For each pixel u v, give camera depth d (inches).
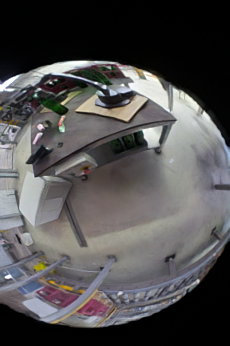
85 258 49.17
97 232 44.82
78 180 47.35
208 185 17.24
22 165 71.17
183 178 26.22
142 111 10.72
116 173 39.46
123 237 39.44
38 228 65.32
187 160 23.67
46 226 60.54
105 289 23.55
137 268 35.41
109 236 42.31
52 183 37.77
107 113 13.50
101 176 42.36
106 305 16.77
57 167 21.45
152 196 33.62
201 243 15.80
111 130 14.37
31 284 94.01
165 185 30.77
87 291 18.32
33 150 23.94
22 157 71.68
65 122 18.59
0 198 59.06
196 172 21.67
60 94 16.30
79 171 23.86
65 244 54.62
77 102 16.73
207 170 16.44
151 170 32.98
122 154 29.75
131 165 36.45
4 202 61.62
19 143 77.49
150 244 33.66
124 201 38.82
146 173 34.06
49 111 20.93
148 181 33.98
